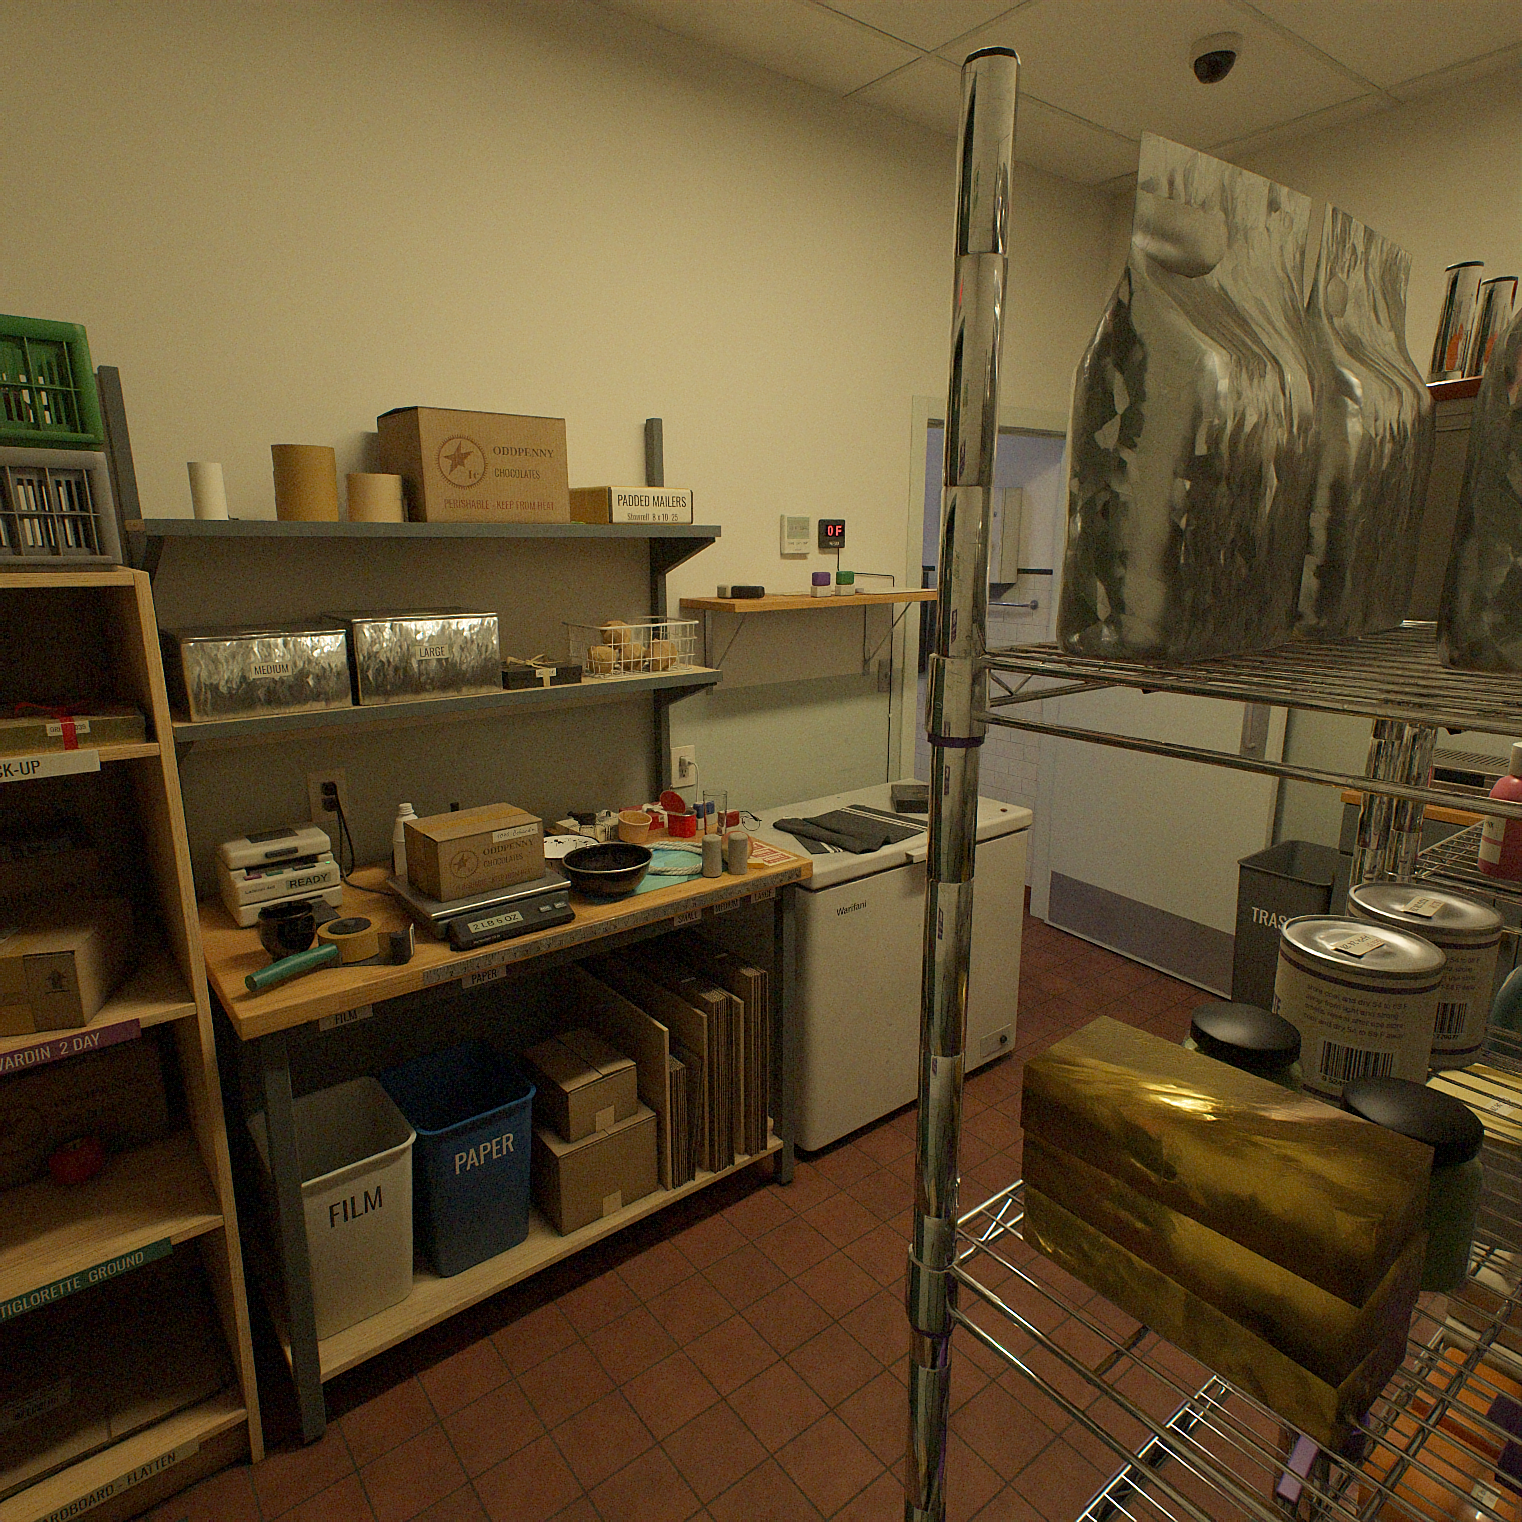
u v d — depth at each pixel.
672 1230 2.400
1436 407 0.632
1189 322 0.419
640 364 2.579
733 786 3.033
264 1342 2.089
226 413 2.022
